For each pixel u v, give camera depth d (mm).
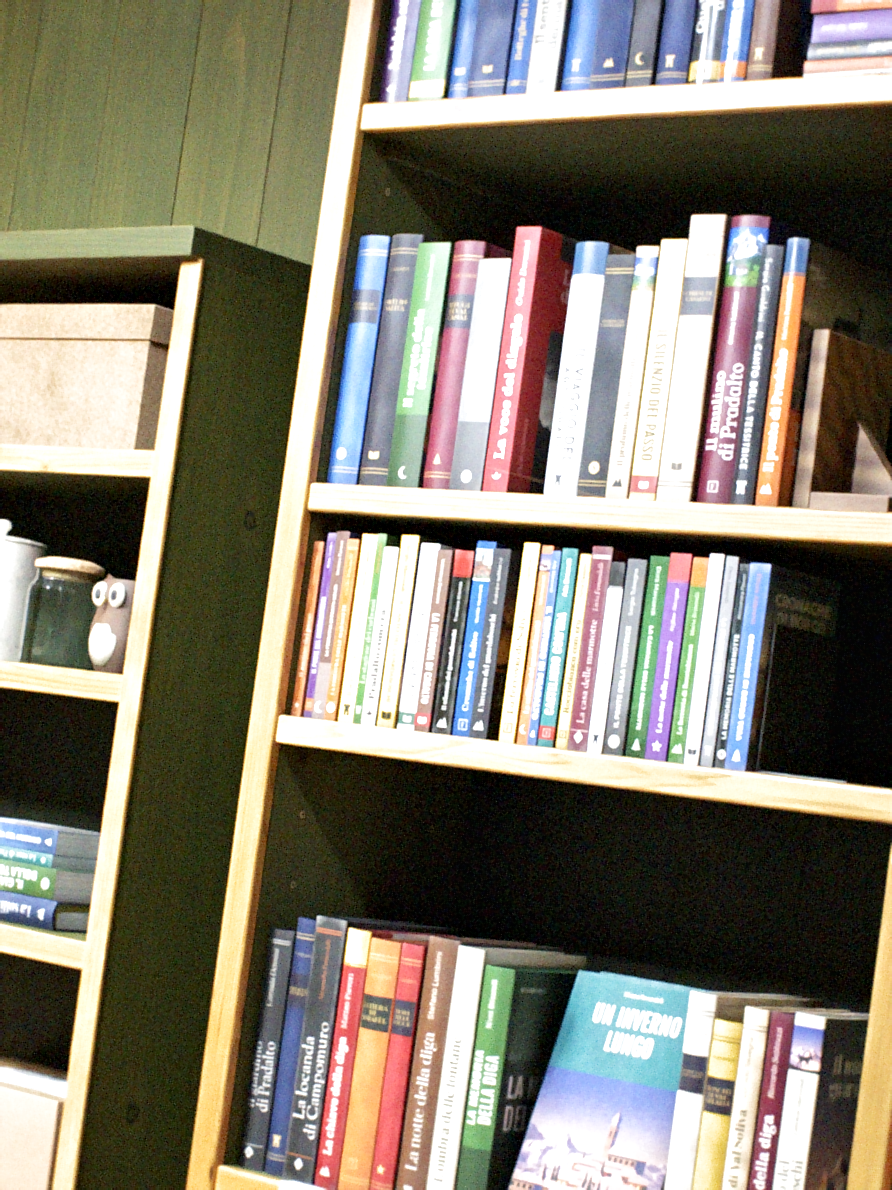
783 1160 2179
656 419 2346
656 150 2500
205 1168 2521
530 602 2401
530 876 2703
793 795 2193
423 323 2520
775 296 2285
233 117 3109
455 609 2454
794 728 2285
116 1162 2744
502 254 2512
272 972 2536
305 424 2566
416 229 2651
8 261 2926
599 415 2386
